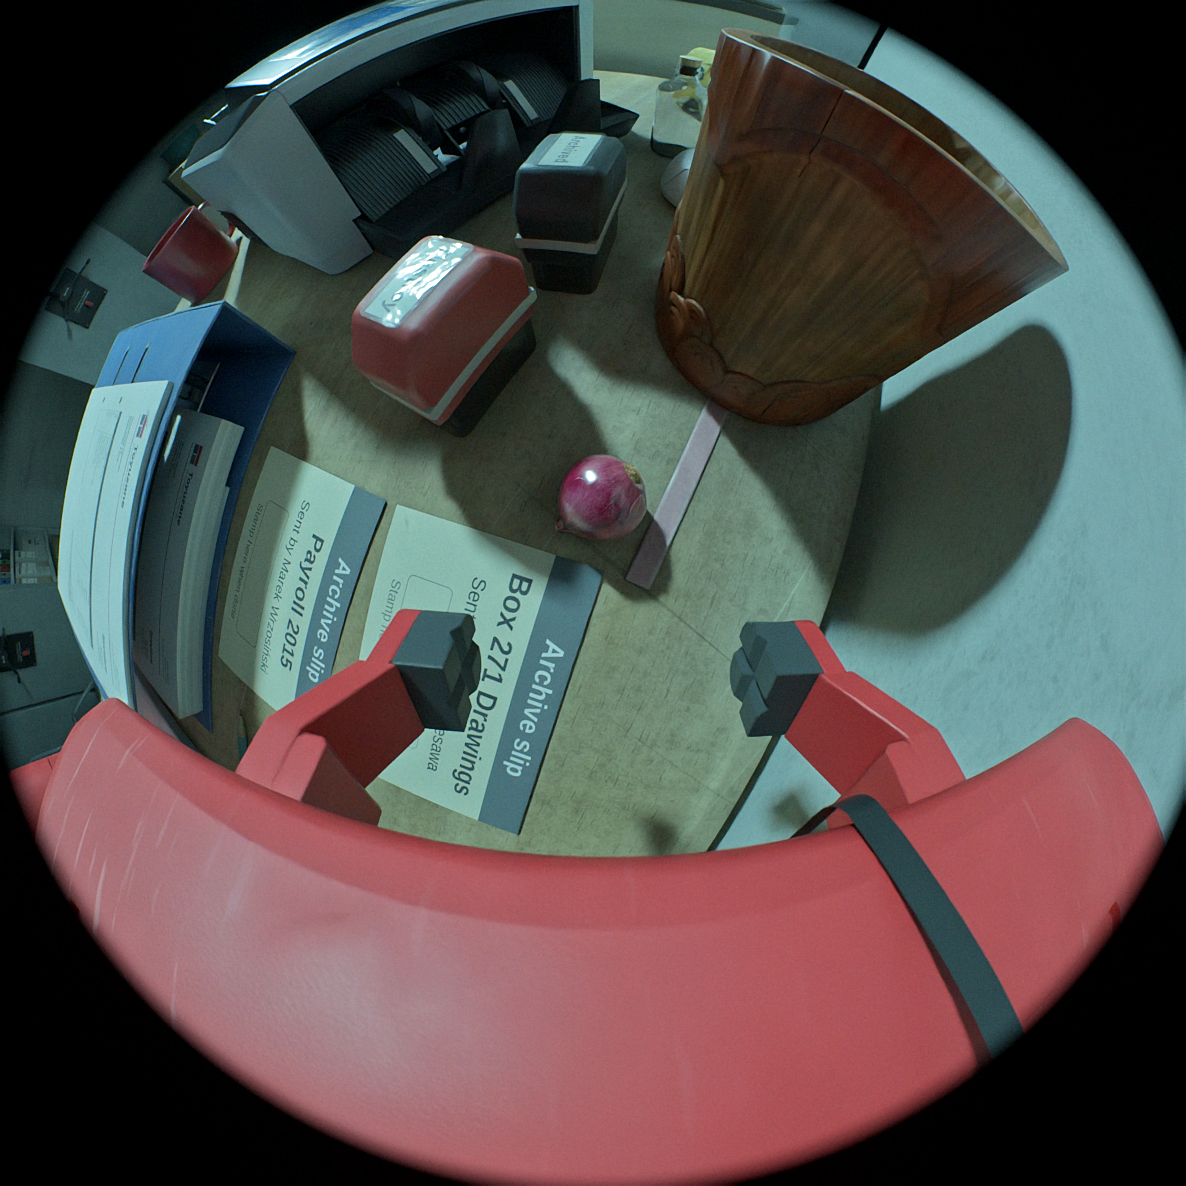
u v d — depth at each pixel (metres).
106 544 0.088
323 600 0.168
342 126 0.075
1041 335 0.054
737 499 0.170
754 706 0.065
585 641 0.171
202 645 0.166
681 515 0.169
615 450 0.169
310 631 0.168
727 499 0.170
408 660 0.056
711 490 0.170
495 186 0.140
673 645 0.171
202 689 0.168
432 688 0.058
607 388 0.169
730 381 0.145
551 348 0.168
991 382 0.090
